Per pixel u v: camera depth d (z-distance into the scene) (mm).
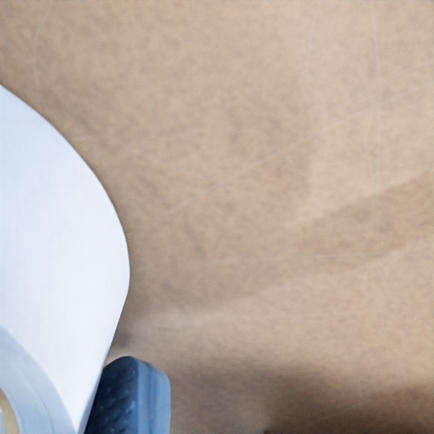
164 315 193
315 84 140
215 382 210
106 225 165
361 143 148
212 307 188
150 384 172
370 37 132
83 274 153
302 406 212
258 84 143
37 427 151
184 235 173
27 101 154
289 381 204
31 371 137
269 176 157
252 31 135
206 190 163
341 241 166
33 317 136
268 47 137
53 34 142
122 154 160
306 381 203
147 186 165
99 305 160
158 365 209
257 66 140
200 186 162
